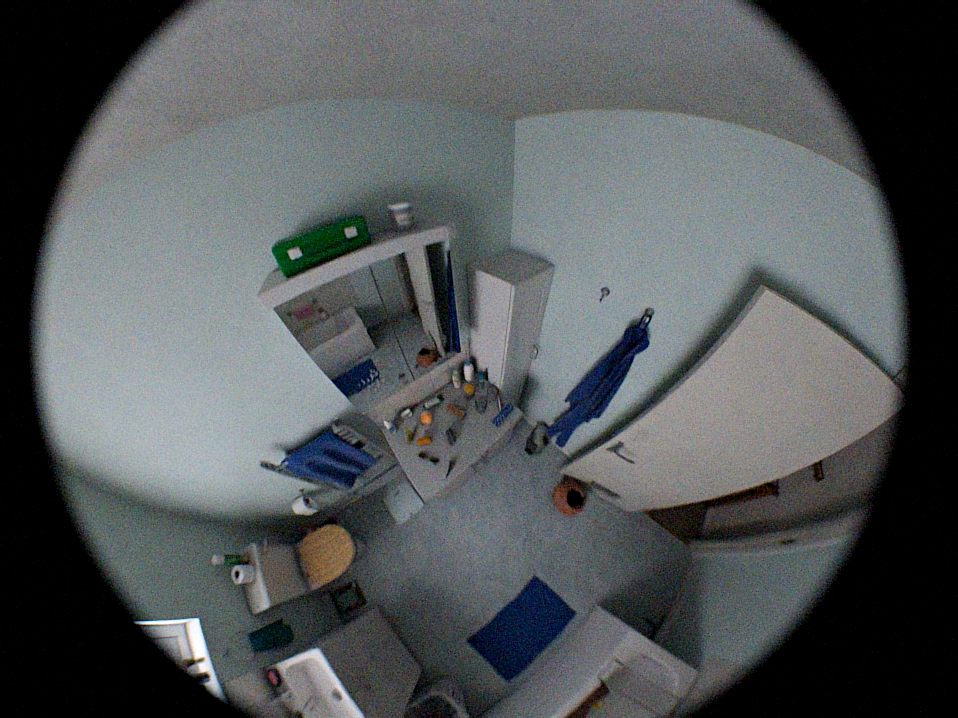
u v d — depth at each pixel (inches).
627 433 31.49
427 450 42.48
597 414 44.03
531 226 37.26
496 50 8.20
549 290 41.49
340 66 7.40
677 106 9.38
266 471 27.21
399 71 10.13
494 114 23.47
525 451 68.58
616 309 31.74
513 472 64.44
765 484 19.90
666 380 28.42
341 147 15.60
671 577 26.84
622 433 32.41
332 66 7.08
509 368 48.77
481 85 14.23
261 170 11.71
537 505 55.00
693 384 18.80
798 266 7.35
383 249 19.25
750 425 13.66
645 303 26.92
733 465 16.82
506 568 41.11
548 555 42.59
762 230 9.78
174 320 10.74
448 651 22.39
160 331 9.65
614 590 30.13
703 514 37.42
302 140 12.67
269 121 9.48
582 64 8.43
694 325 21.50
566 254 34.63
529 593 34.53
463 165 26.34
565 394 53.87
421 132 19.78
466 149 24.93
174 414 12.41
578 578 35.65
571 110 19.00
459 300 42.64
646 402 33.54
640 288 26.59
